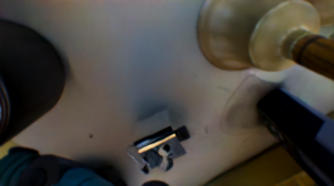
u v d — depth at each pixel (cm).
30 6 14.1
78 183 5.7
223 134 23.0
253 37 11.8
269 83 20.1
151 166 17.6
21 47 11.2
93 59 16.6
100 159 22.5
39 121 18.9
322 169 13.0
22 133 19.3
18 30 12.5
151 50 16.8
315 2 15.3
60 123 19.3
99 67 17.0
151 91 18.8
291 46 10.6
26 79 10.6
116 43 16.1
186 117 21.0
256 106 21.5
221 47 15.3
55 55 14.4
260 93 20.6
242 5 13.2
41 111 12.9
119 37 15.9
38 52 12.5
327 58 8.7
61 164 6.1
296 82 20.5
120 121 20.1
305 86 20.9
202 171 25.9
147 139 16.5
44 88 12.3
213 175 26.6
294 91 21.1
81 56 16.3
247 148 24.7
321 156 13.2
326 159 12.9
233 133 23.1
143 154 16.7
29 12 14.3
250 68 19.0
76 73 17.0
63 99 18.1
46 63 12.9
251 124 22.7
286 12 11.1
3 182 6.6
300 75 20.1
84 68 16.8
